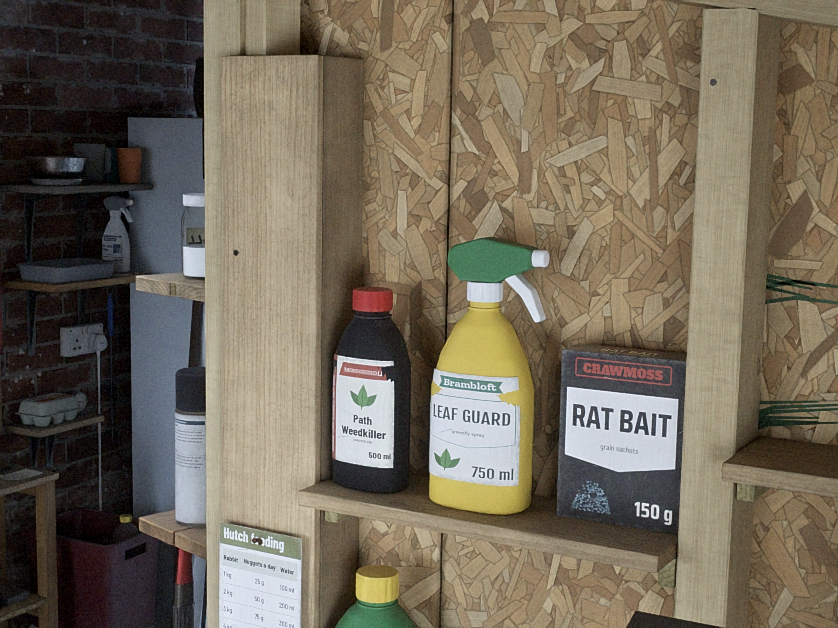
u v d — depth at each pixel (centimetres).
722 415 112.1
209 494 141.6
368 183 135.8
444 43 129.6
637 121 120.6
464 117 129.4
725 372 111.5
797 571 118.0
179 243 382.0
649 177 120.7
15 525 372.3
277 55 129.2
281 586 134.9
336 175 131.5
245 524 138.0
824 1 104.0
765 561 119.4
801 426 116.3
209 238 137.5
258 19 131.6
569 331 126.4
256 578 136.4
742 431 113.6
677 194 119.5
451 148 130.5
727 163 109.3
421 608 138.6
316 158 128.3
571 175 124.5
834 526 115.9
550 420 128.6
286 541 134.0
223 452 138.4
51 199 373.6
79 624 364.7
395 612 132.3
